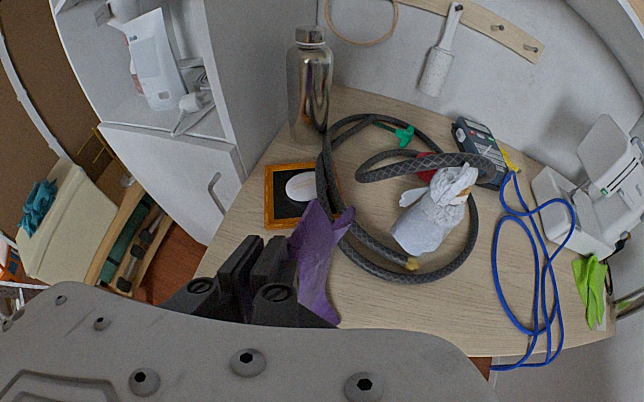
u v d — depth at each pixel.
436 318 0.235
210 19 0.141
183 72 0.442
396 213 0.319
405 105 0.499
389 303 0.247
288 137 0.396
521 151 0.469
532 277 0.261
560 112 0.307
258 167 0.352
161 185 0.482
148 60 0.246
